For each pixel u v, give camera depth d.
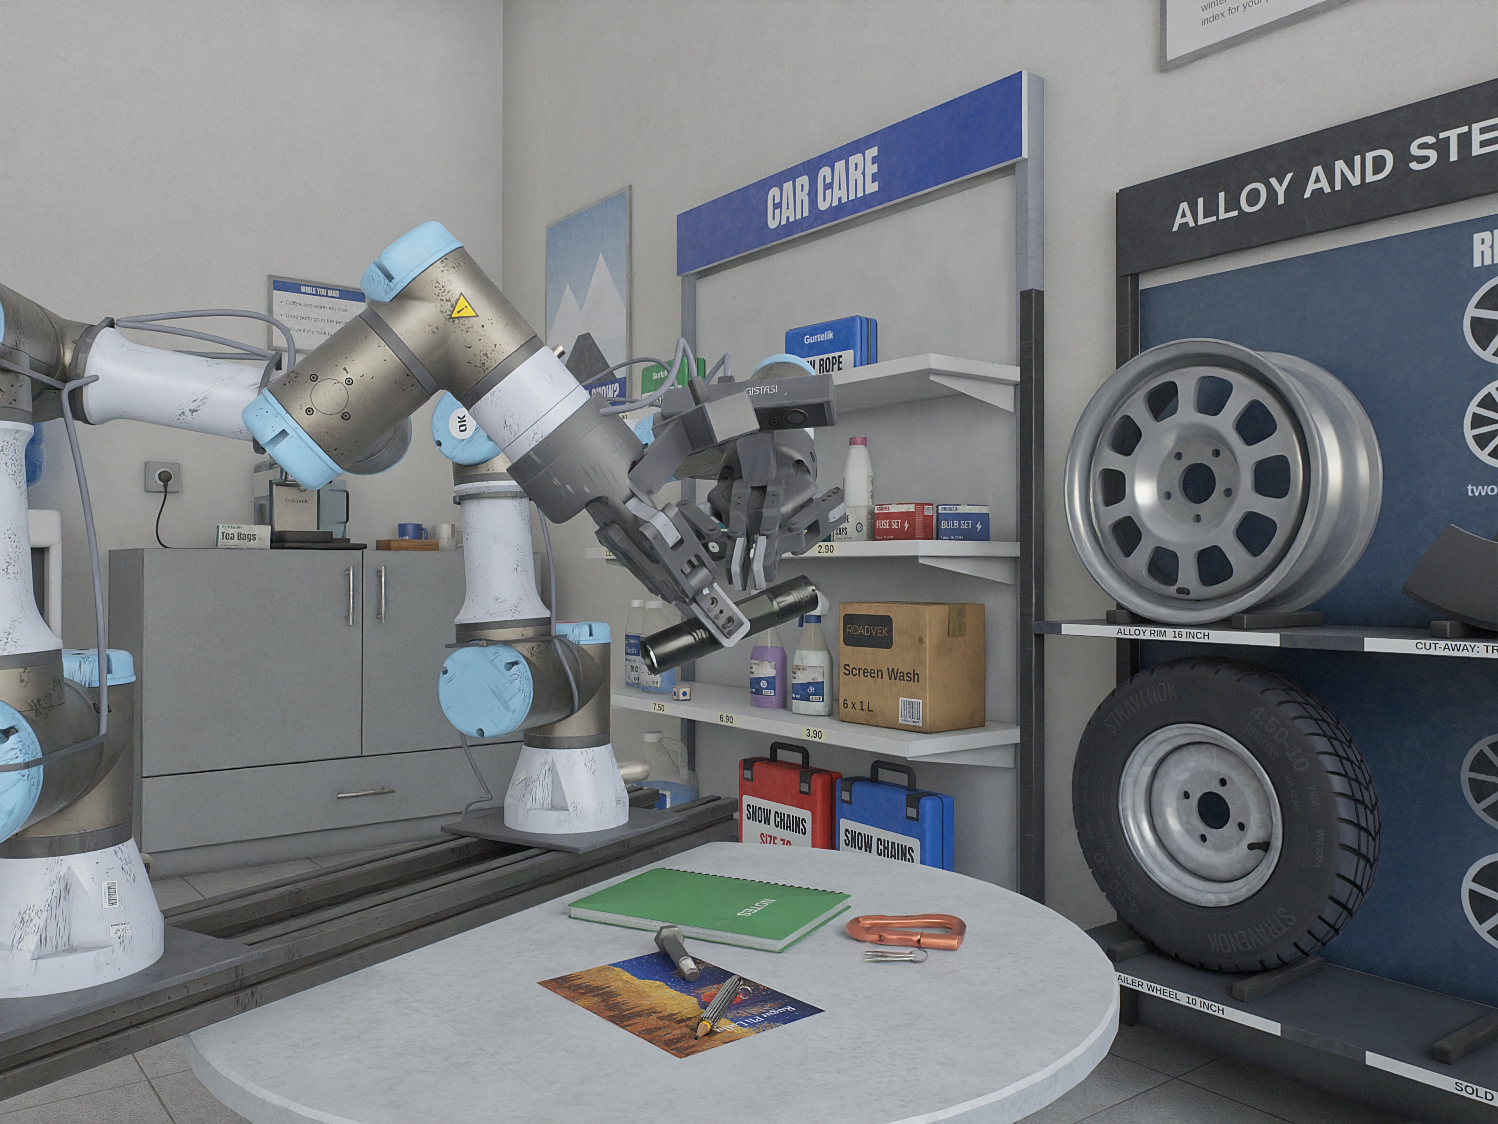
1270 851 1.780
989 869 2.425
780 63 3.020
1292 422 1.722
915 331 2.602
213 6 3.696
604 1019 0.812
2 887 0.738
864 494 2.495
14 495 0.668
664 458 0.740
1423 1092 1.775
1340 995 1.754
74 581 3.456
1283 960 1.768
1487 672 1.717
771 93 3.048
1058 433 2.324
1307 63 1.935
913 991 0.867
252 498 3.757
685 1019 0.811
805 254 2.900
